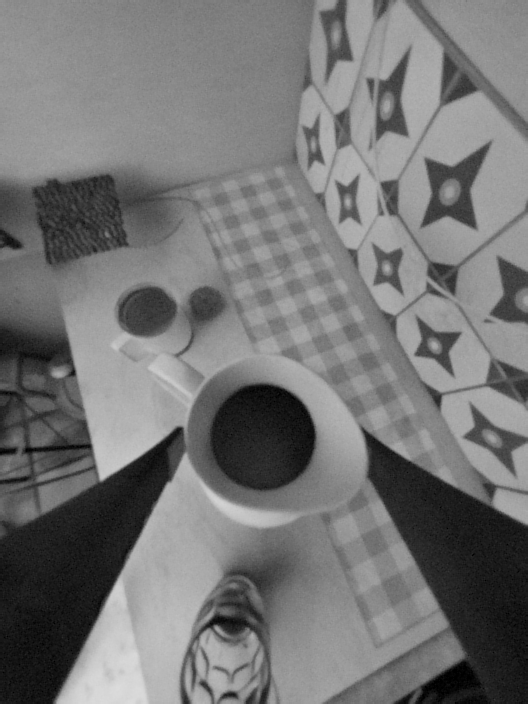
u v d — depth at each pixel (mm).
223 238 566
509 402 347
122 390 469
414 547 64
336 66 416
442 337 410
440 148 314
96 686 439
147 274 536
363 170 441
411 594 401
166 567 399
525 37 230
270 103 528
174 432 104
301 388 121
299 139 586
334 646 381
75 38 365
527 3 223
